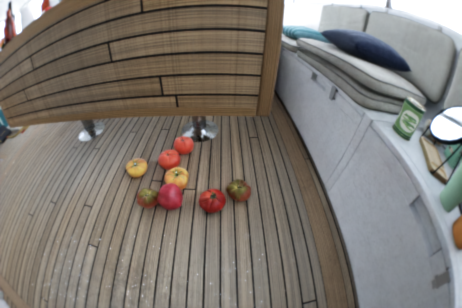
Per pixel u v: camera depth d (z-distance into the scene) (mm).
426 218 190
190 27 314
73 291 304
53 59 308
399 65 443
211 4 283
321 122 708
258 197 675
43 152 807
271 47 343
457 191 116
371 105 420
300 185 716
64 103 406
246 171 777
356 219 438
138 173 696
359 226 416
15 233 354
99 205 600
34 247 361
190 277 439
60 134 960
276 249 512
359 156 460
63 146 863
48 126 1047
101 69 356
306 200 657
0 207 402
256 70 380
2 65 240
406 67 433
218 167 792
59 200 576
